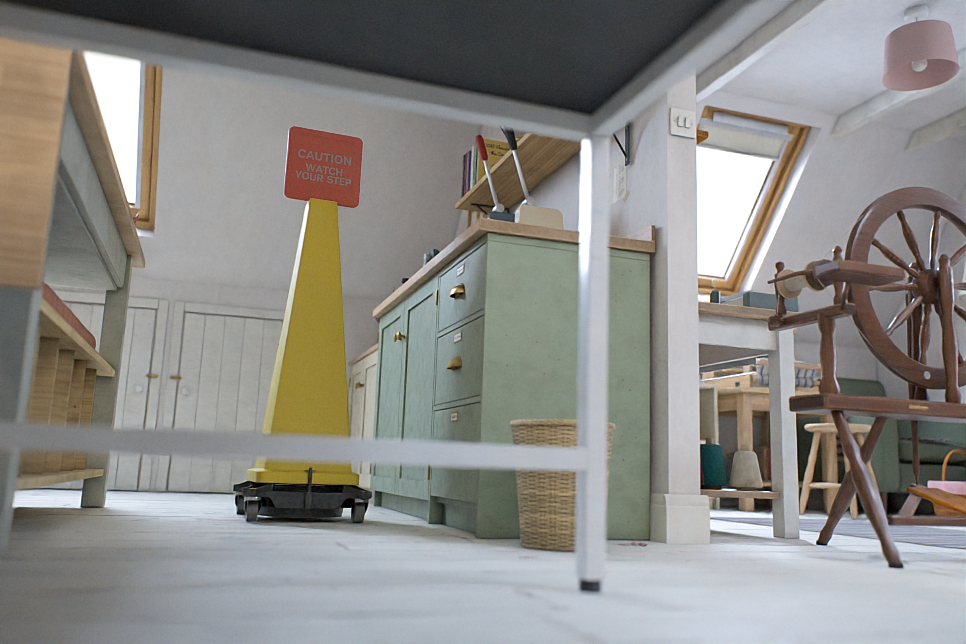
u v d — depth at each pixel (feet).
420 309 9.671
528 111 4.362
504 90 4.234
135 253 9.492
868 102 14.626
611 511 7.346
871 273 6.196
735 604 3.883
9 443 3.329
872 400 6.667
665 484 7.385
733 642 2.996
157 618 3.046
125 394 13.528
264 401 14.211
